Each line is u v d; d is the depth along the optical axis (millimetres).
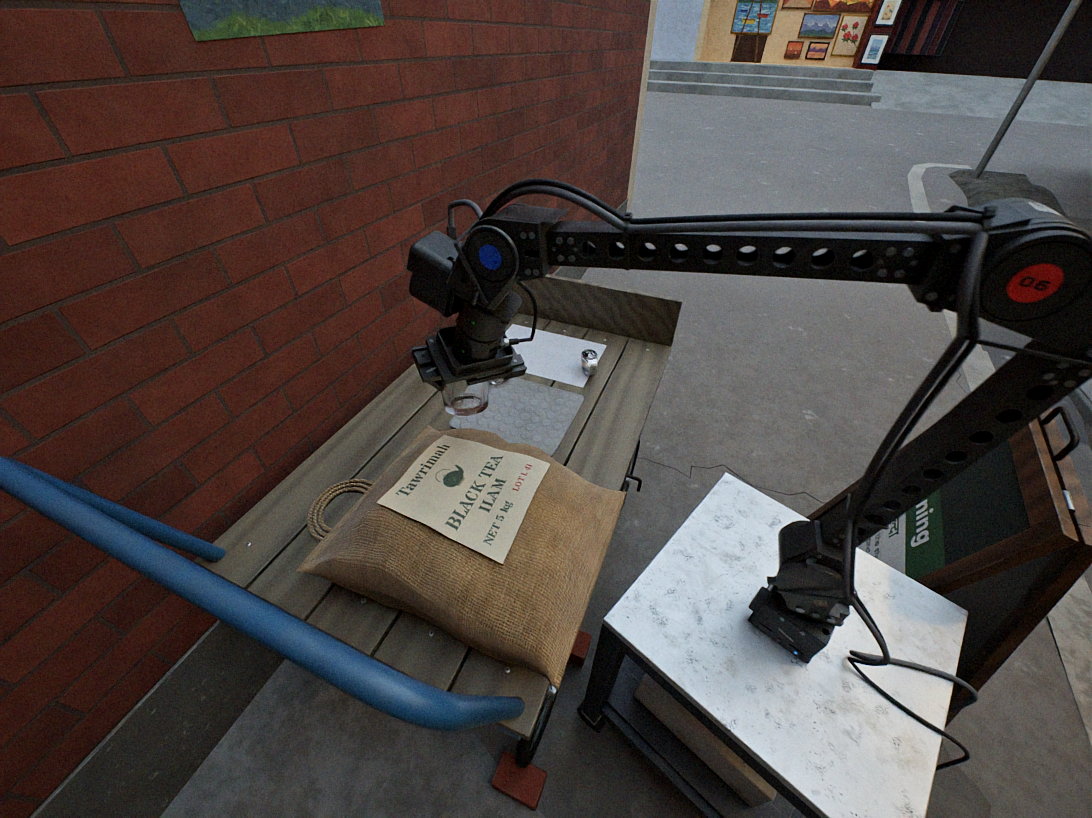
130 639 748
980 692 1077
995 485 718
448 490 586
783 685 576
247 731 1001
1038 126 5046
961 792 928
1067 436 1727
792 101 6092
